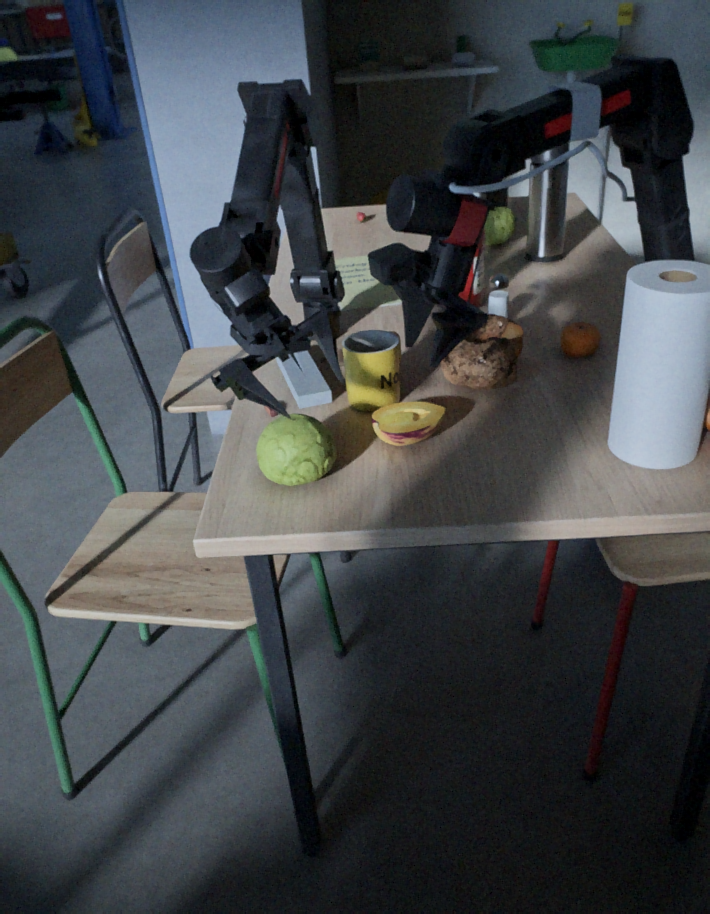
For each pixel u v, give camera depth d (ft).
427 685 5.445
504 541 3.031
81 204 17.363
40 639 4.176
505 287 4.406
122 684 5.627
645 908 4.113
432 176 2.902
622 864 4.314
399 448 3.483
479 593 6.183
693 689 5.274
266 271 3.196
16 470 8.162
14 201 17.986
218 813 4.727
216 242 2.920
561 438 3.468
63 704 4.634
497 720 5.164
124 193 17.966
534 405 3.729
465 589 6.231
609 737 5.001
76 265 13.761
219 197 7.149
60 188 18.789
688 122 3.128
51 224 16.127
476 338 3.947
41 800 4.877
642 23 9.979
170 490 6.460
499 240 5.622
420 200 2.826
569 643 5.687
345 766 4.944
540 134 2.922
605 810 4.586
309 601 6.228
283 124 3.376
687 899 4.137
